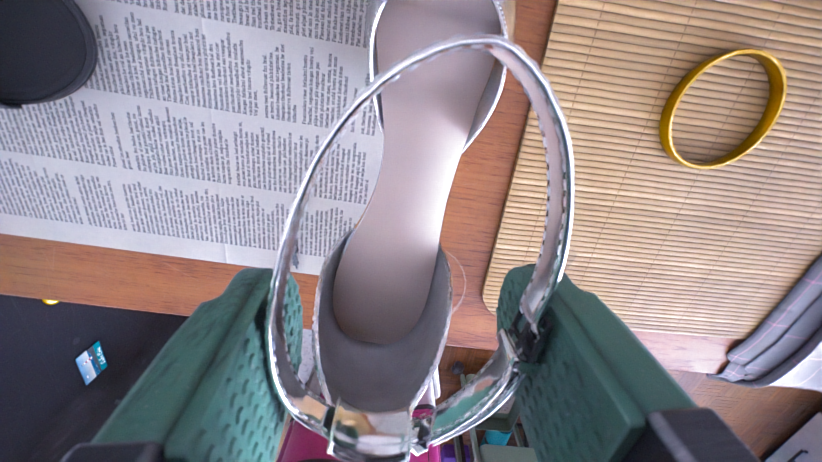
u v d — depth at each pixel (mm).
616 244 228
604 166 203
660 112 189
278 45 174
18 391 504
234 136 194
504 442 1570
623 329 61
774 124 193
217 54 175
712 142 197
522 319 82
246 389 57
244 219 218
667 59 176
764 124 188
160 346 834
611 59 176
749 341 268
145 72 178
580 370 57
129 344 726
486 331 267
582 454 57
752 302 253
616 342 58
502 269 236
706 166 195
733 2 165
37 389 533
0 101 170
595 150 198
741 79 181
